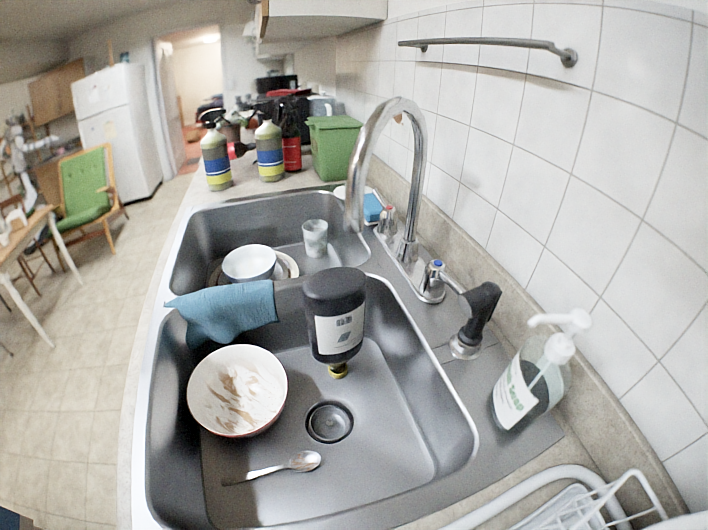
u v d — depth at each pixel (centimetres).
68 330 139.1
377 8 57.2
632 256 22.3
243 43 277.6
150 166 294.2
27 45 104.3
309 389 55.2
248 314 52.4
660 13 9.6
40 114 189.4
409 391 51.7
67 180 191.5
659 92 14.2
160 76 273.7
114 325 149.4
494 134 39.5
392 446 46.2
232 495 36.8
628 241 22.6
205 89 678.3
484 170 44.0
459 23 37.4
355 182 31.8
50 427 85.1
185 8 220.3
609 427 23.9
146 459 25.5
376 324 62.6
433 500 25.1
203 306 47.6
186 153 456.7
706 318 13.8
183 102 676.3
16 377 98.4
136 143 250.0
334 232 90.6
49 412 91.4
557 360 24.4
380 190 85.8
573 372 30.5
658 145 16.5
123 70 194.8
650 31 11.8
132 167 261.8
